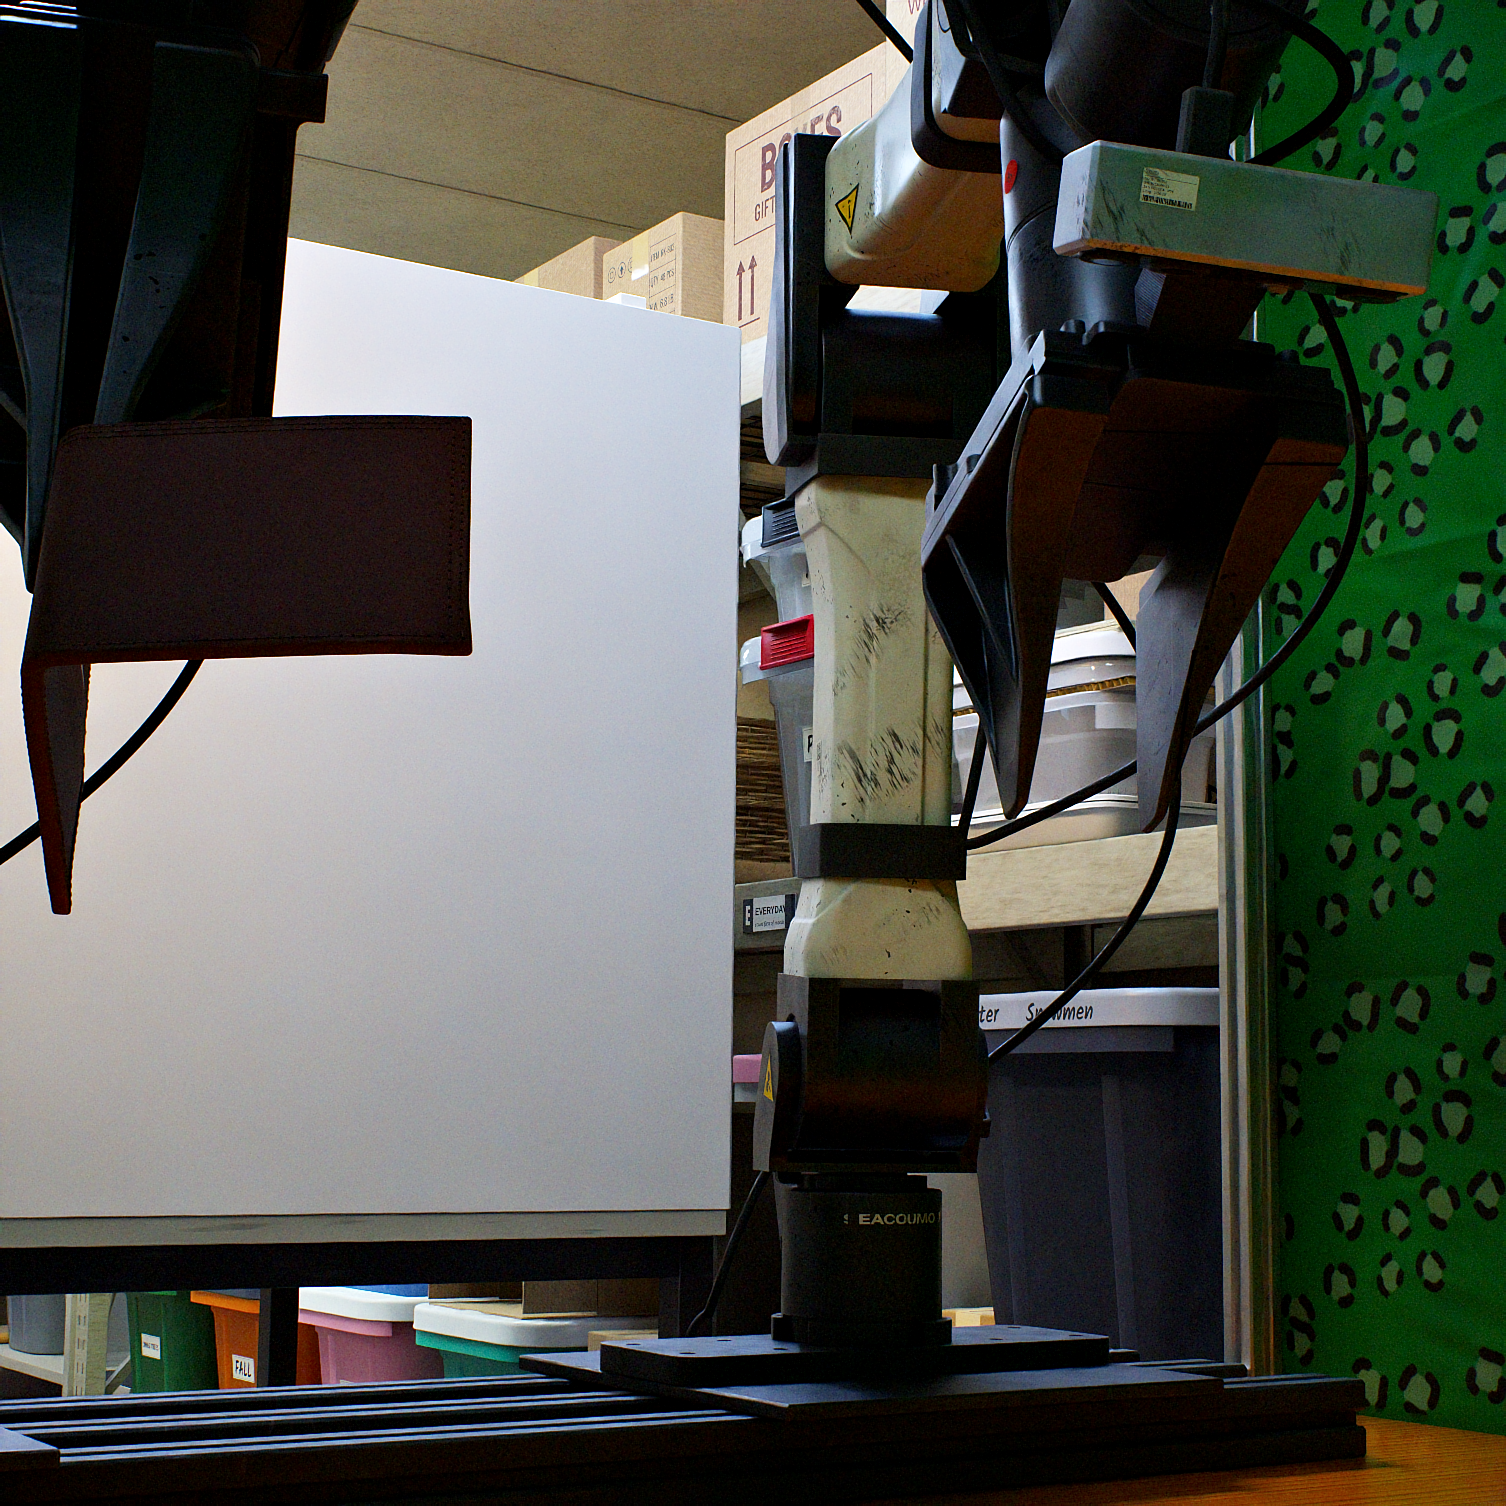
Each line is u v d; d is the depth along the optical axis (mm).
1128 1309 2611
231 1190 2622
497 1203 2779
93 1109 2555
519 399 2902
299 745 2715
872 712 976
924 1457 918
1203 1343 2562
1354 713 1211
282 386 2749
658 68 4483
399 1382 978
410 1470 808
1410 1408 1147
